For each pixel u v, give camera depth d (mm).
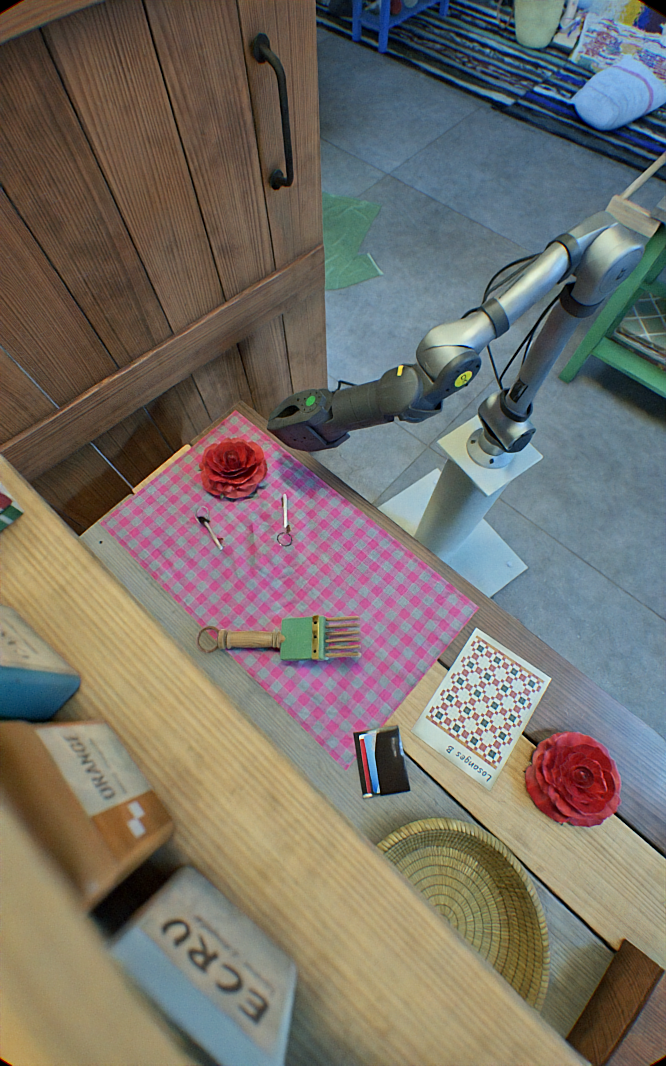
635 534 1659
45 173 610
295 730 707
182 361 992
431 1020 276
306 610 777
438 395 602
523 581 1598
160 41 595
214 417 1229
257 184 834
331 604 780
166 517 844
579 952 599
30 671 295
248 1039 205
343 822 318
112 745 321
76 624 371
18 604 378
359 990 282
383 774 676
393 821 659
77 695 350
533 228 2288
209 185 774
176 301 891
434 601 781
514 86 2756
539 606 1564
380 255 2222
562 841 647
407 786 670
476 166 2481
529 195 2385
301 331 1225
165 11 575
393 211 2346
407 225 2304
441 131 2605
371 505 851
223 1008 211
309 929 294
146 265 797
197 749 335
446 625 765
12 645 307
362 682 732
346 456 1794
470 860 633
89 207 673
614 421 1845
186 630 767
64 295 737
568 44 2850
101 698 349
